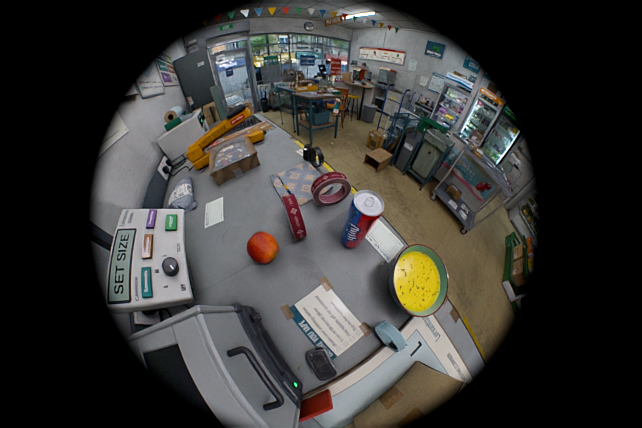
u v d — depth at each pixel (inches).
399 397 3.76
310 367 7.39
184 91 36.10
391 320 9.23
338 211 15.27
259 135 22.84
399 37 57.51
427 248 9.86
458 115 70.49
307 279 11.52
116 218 6.44
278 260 12.40
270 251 10.73
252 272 11.71
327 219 14.73
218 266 11.79
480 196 43.82
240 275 11.49
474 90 26.06
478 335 21.79
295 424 2.26
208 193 17.15
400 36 55.71
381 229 13.97
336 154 78.45
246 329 6.60
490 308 26.24
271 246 10.89
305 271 11.90
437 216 55.24
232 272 11.58
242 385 2.84
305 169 18.41
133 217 5.86
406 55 70.76
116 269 3.10
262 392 3.22
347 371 6.98
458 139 43.27
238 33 50.37
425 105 85.13
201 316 4.04
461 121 45.37
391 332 6.73
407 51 65.99
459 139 42.62
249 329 6.91
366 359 7.34
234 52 69.03
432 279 8.91
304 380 6.68
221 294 10.36
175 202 14.52
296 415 2.95
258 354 5.71
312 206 15.63
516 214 44.57
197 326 3.73
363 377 6.35
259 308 10.02
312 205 15.70
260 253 10.36
